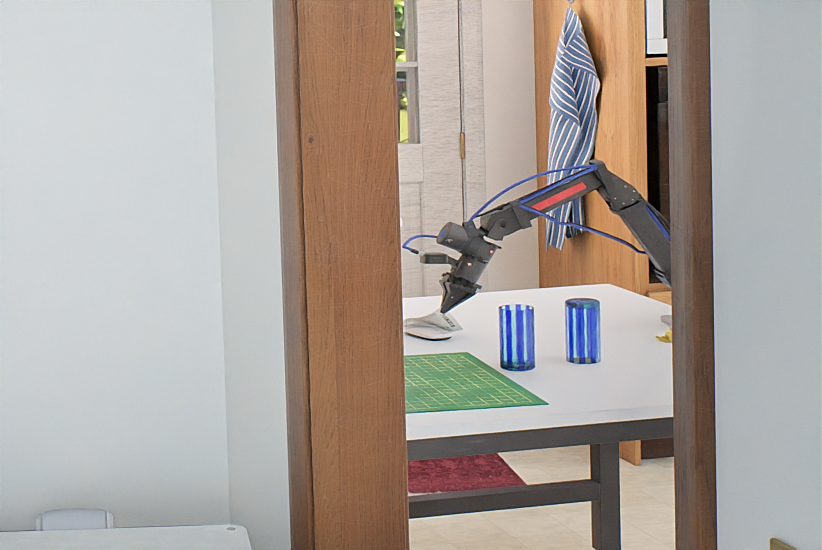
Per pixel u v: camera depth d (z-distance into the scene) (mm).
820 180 1526
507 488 4783
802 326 1562
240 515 3123
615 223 5644
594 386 3807
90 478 3126
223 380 3162
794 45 1549
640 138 5521
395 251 2760
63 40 3062
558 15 5913
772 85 1583
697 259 1684
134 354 3126
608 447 4801
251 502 3060
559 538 4993
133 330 3123
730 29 1638
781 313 1590
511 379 3879
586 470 5587
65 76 3067
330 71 2719
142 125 3100
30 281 3080
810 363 1554
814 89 1526
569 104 5740
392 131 2745
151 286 3124
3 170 3057
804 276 1555
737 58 1631
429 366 3993
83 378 3111
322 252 2737
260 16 2867
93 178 3089
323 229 2734
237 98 3002
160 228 3119
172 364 3141
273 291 2886
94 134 3084
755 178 1615
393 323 2768
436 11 6010
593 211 5771
